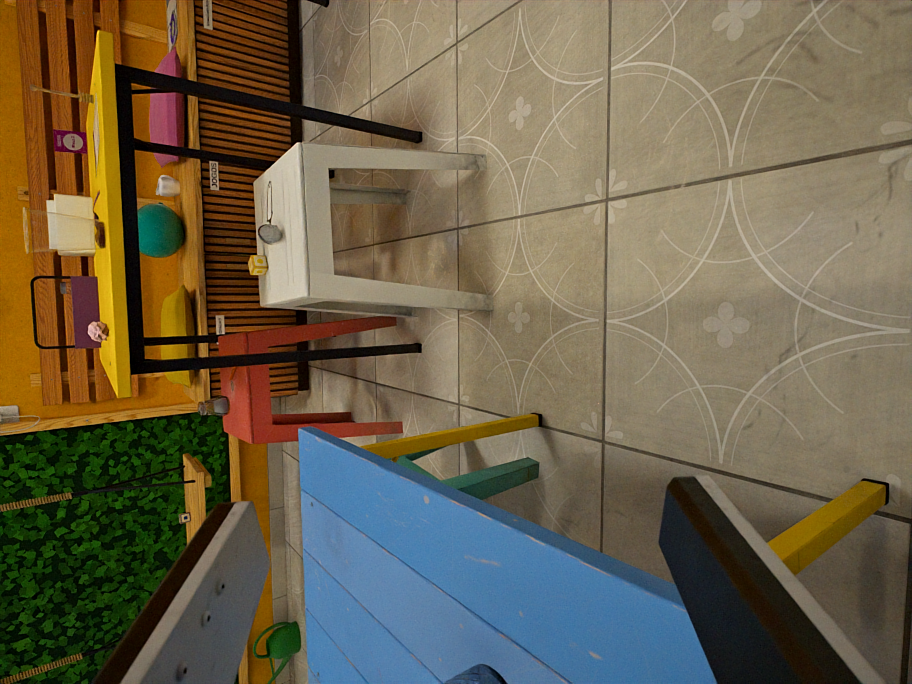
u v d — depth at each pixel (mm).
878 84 638
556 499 1106
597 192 982
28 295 1952
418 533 572
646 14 883
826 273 692
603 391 996
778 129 729
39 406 1991
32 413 1979
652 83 880
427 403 1492
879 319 650
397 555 613
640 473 939
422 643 577
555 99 1052
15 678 1578
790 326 731
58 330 2012
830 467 701
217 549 97
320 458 791
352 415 1900
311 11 2009
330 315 2014
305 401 2277
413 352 1484
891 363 643
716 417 822
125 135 1032
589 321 1012
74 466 2050
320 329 1478
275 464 2549
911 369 628
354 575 713
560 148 1048
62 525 2044
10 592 1960
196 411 2294
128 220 1047
